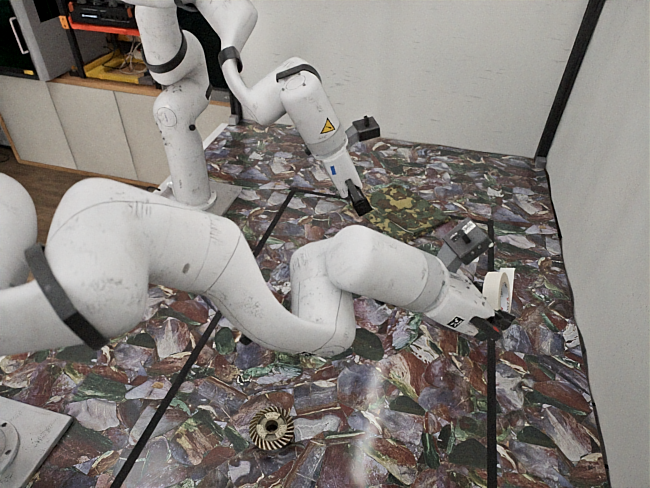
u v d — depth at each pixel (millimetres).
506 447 776
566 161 1279
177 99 1072
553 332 967
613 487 722
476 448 774
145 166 2621
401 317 992
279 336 486
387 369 890
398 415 817
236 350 918
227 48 818
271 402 832
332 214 1273
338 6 1402
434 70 1447
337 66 1515
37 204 2554
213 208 1263
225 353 912
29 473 718
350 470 742
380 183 1399
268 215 1265
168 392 844
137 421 800
